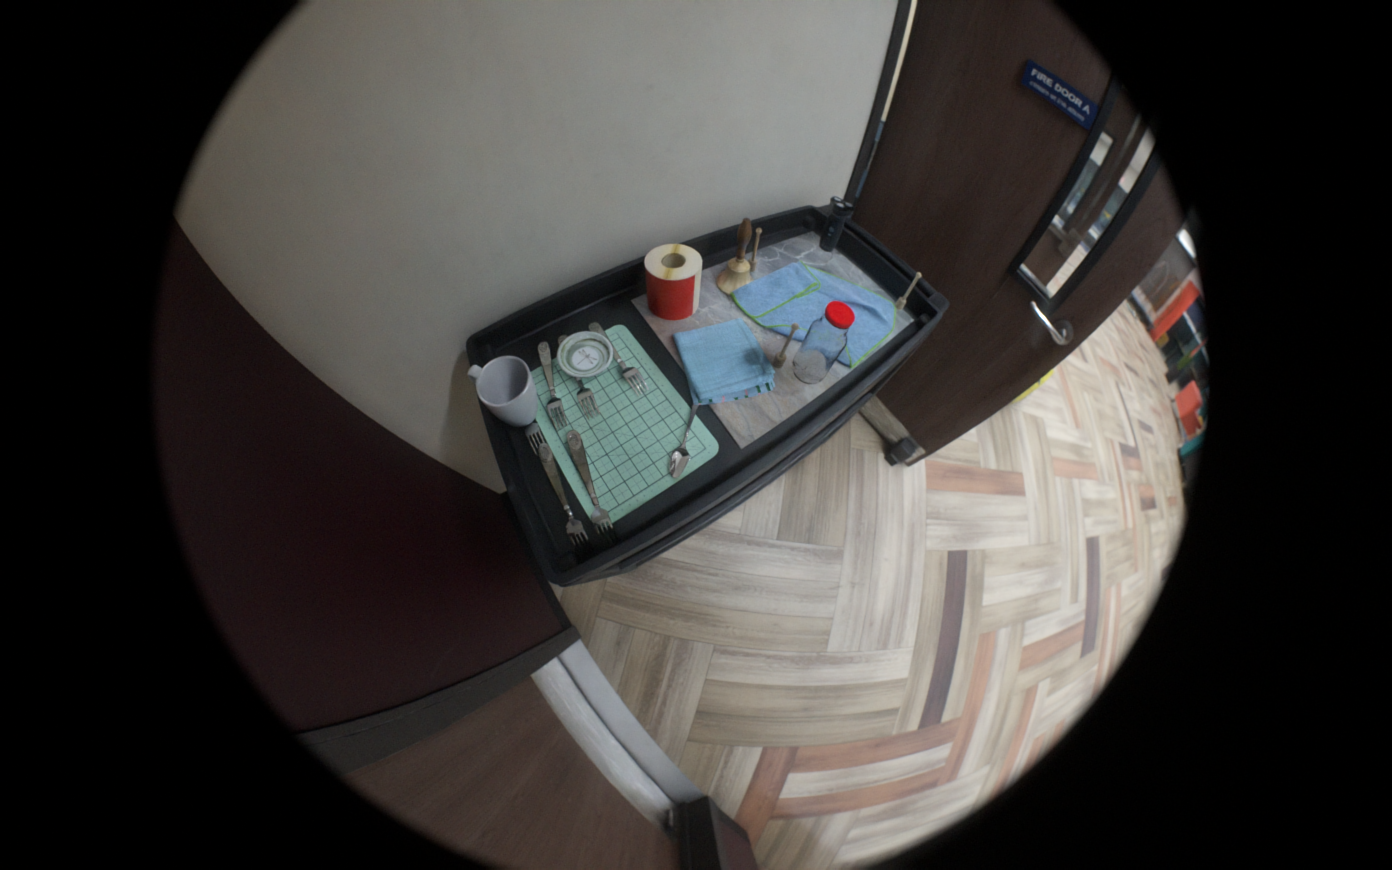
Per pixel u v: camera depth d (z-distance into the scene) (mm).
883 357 591
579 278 652
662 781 605
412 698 216
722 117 511
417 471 653
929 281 853
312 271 283
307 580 188
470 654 418
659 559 1144
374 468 481
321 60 103
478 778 214
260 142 106
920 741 561
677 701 829
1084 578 743
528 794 253
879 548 1128
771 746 691
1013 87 297
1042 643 637
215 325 139
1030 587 860
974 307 744
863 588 1043
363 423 504
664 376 560
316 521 262
